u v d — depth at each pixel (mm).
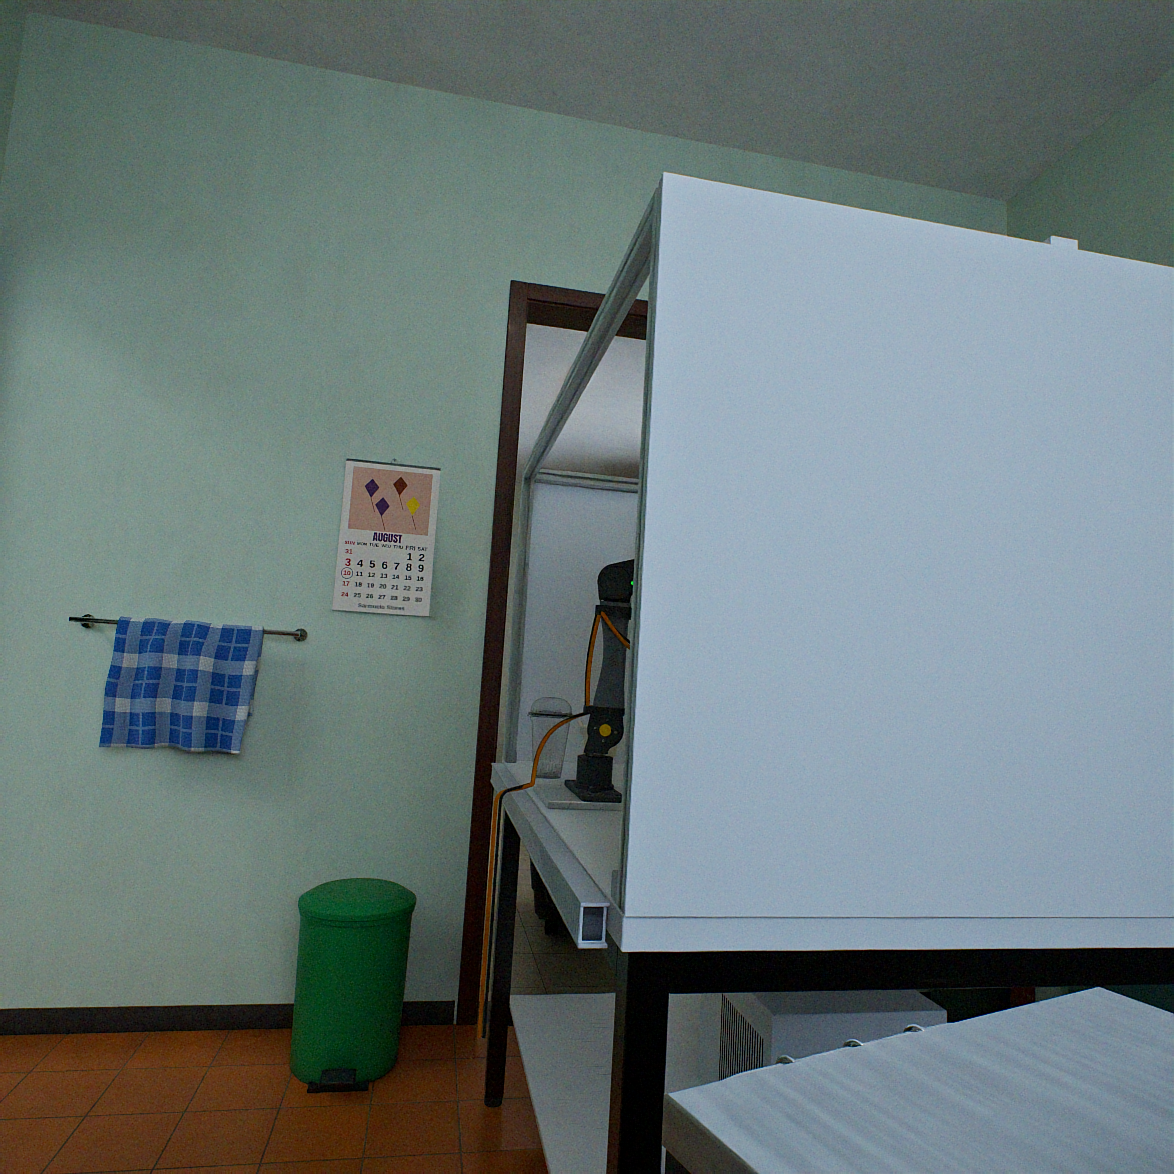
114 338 2219
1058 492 859
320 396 2314
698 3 2099
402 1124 1718
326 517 2284
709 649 763
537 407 5378
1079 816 825
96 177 2251
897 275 845
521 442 6223
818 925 764
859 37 2177
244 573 2225
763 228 819
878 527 812
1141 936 833
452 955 2234
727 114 2502
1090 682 844
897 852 781
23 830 2058
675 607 760
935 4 2059
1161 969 845
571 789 1389
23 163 2217
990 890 797
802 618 785
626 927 727
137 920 2089
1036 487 854
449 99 2480
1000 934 801
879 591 805
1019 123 2465
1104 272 900
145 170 2279
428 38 2271
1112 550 865
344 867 2201
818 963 771
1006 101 2378
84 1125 1646
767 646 775
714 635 765
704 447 782
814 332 819
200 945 2112
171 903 2109
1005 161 2643
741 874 748
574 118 2556
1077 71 2249
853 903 767
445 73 2401
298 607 2244
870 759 785
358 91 2425
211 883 2132
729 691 763
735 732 760
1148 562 873
